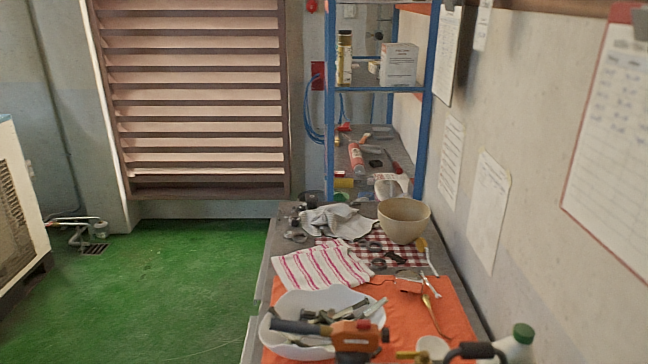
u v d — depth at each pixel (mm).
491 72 1117
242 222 3293
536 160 887
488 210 1134
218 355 2093
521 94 952
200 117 2864
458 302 1195
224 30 2638
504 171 1035
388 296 1218
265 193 3106
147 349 2128
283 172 3116
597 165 608
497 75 1080
